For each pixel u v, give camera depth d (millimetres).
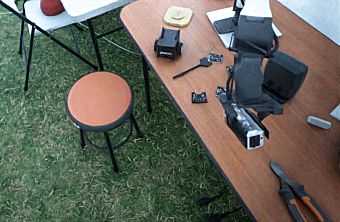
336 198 805
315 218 786
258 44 728
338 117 923
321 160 867
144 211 1546
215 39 1215
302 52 1100
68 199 1657
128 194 1612
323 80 1017
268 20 726
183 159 1671
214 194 1532
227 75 1099
